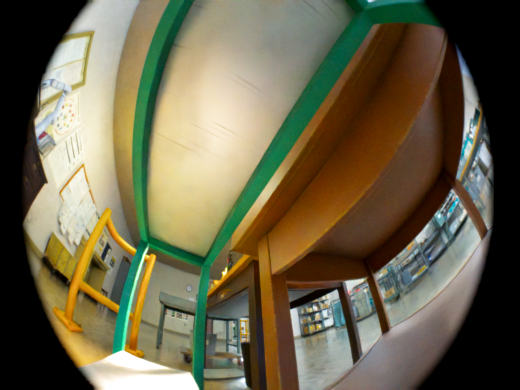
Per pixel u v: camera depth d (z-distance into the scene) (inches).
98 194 78.76
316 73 7.87
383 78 7.09
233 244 21.00
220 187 14.05
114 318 48.85
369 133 8.49
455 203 52.57
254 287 22.13
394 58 5.49
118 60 45.73
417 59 3.12
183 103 9.02
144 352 24.81
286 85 8.87
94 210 73.64
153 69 6.02
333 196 10.74
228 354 49.71
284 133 9.81
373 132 8.12
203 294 18.30
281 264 13.96
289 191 14.63
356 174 9.09
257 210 16.62
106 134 71.58
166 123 9.71
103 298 21.97
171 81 7.81
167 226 17.49
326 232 10.36
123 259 146.50
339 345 44.84
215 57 7.35
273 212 16.37
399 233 24.66
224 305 34.47
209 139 11.05
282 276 15.28
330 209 10.64
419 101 4.05
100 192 81.80
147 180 12.79
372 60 6.57
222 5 4.91
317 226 11.39
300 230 13.22
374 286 25.38
